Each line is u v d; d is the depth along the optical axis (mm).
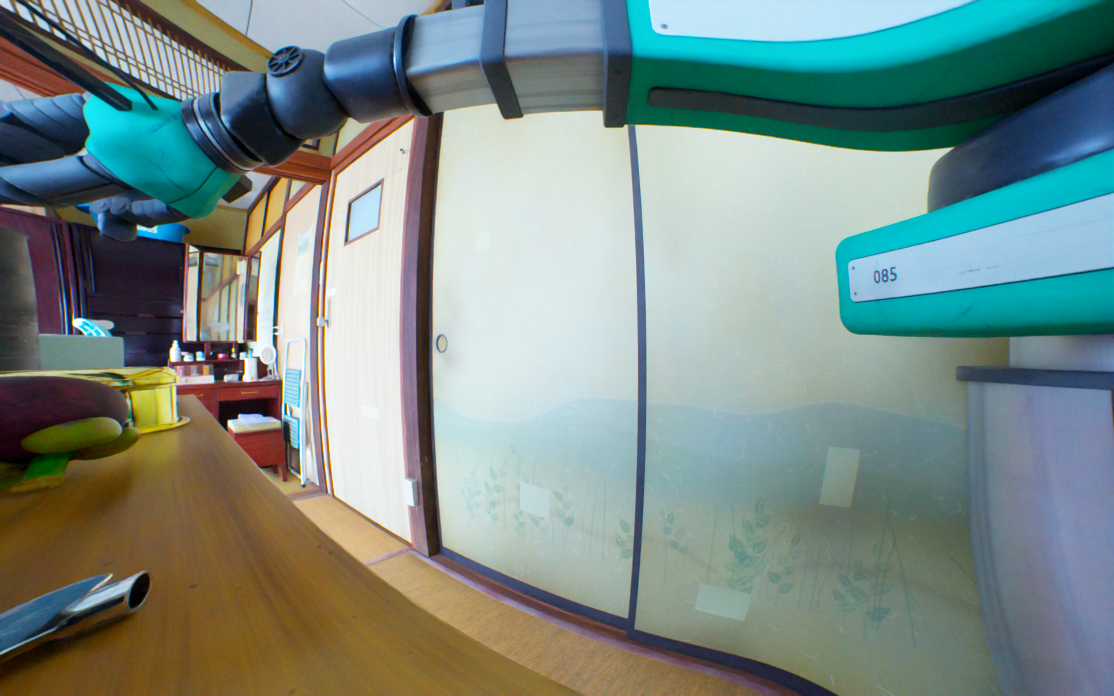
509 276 1194
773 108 215
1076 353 297
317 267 1970
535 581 1157
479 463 1284
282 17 1423
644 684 735
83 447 175
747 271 767
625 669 795
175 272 2661
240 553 109
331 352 1865
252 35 1504
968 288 190
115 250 2409
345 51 213
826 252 663
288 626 79
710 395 821
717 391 811
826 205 654
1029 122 195
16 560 114
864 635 602
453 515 1375
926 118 207
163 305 2602
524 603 1119
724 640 770
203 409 409
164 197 240
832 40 171
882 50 169
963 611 533
